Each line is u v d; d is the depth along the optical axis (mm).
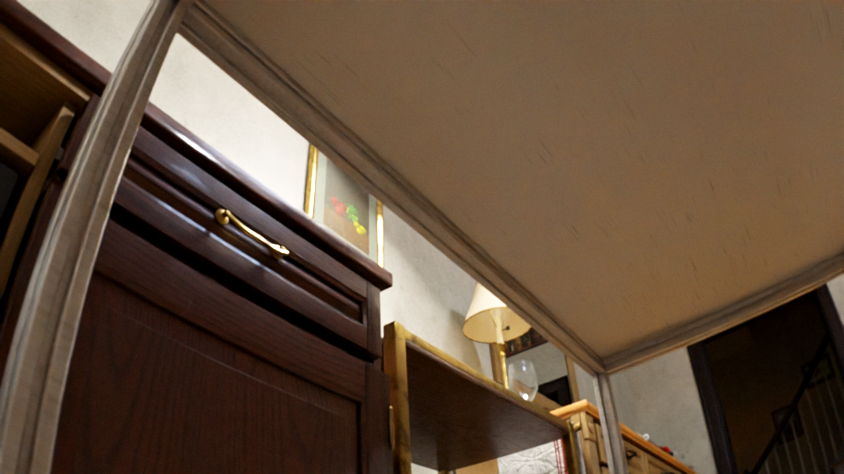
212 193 785
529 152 874
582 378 3325
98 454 492
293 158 1920
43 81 646
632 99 801
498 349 2156
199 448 596
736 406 5693
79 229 410
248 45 692
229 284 791
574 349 1292
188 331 664
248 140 1763
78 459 471
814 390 5179
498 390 1318
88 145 445
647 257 1099
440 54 735
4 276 518
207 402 635
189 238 718
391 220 2277
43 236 538
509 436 1522
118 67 526
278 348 768
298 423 737
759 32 706
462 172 900
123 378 556
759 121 835
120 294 604
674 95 795
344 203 2031
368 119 812
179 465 565
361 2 671
